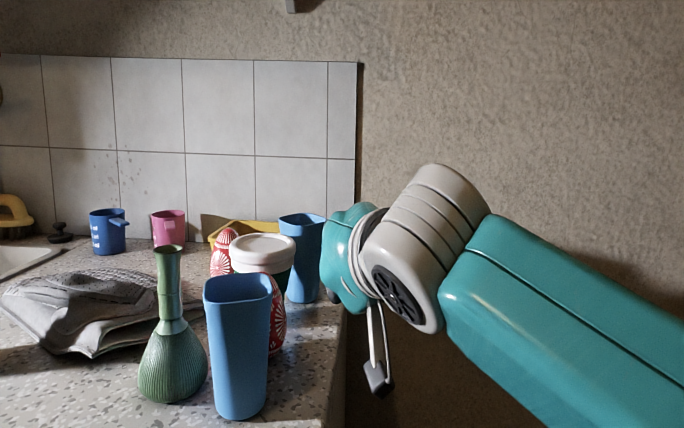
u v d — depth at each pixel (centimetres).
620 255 82.4
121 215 80.5
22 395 42.4
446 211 25.3
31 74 86.0
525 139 80.5
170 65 83.3
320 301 63.9
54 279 53.3
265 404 41.8
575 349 19.5
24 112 87.3
